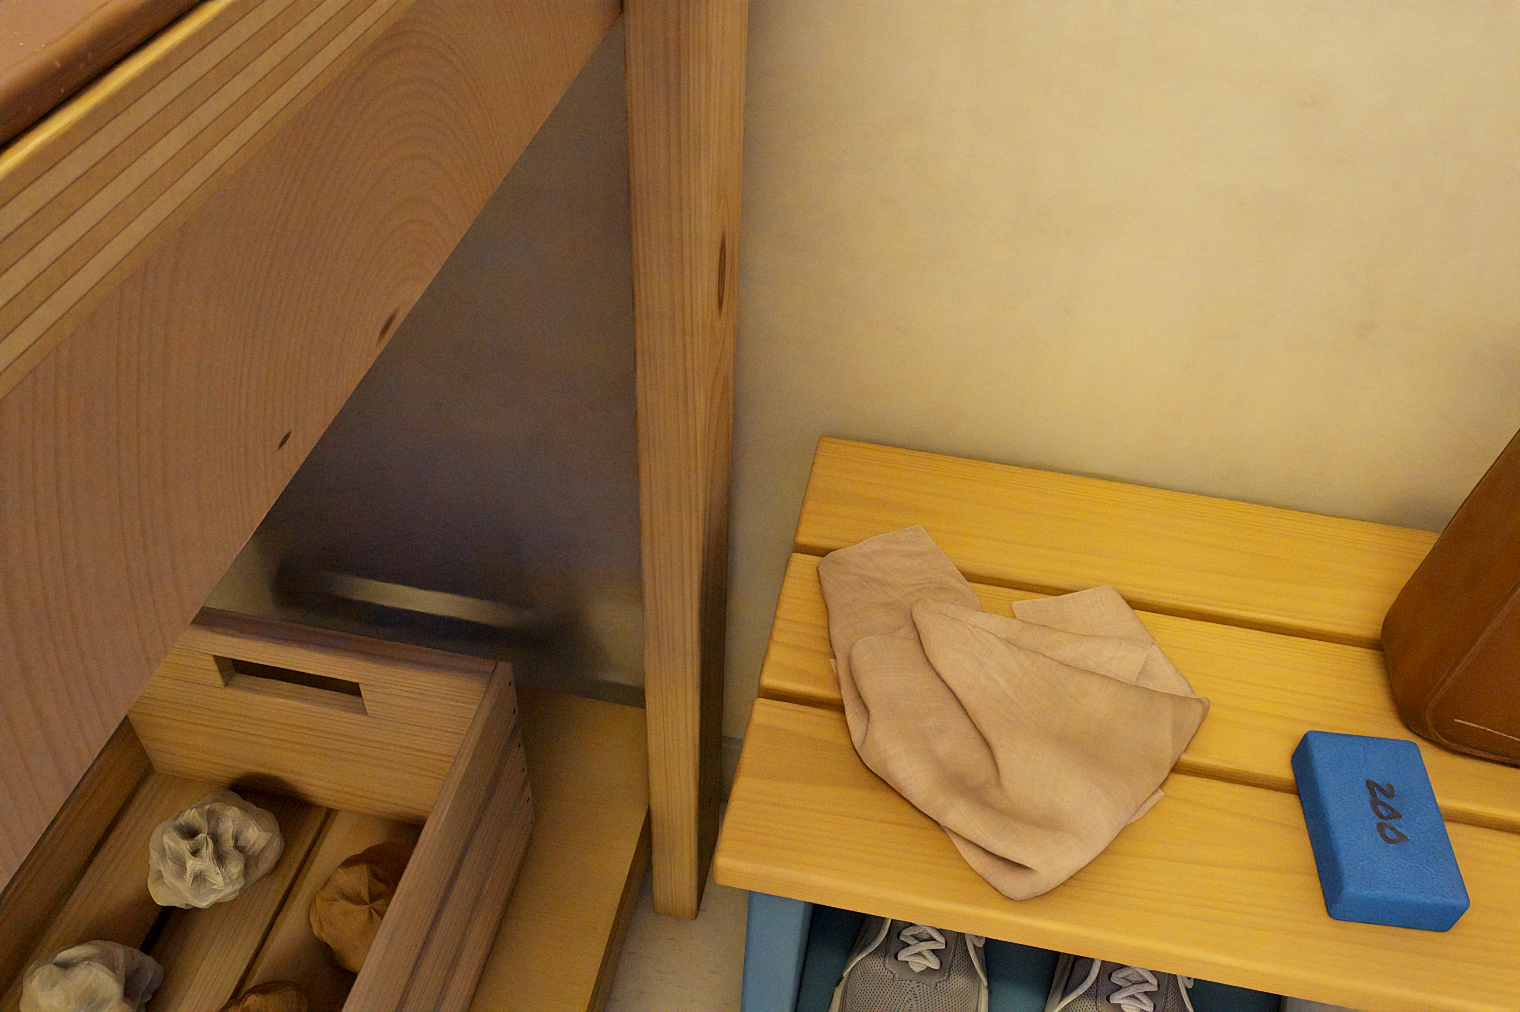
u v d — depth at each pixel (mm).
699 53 514
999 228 686
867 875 560
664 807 911
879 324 745
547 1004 806
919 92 642
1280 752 618
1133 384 738
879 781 596
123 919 827
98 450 226
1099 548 719
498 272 773
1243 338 703
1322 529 738
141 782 915
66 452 217
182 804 893
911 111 650
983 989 840
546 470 884
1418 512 760
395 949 634
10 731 214
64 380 213
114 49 129
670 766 874
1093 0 594
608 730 967
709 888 1045
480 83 375
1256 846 578
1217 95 613
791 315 753
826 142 671
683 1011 967
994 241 692
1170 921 549
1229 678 652
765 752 606
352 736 822
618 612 975
